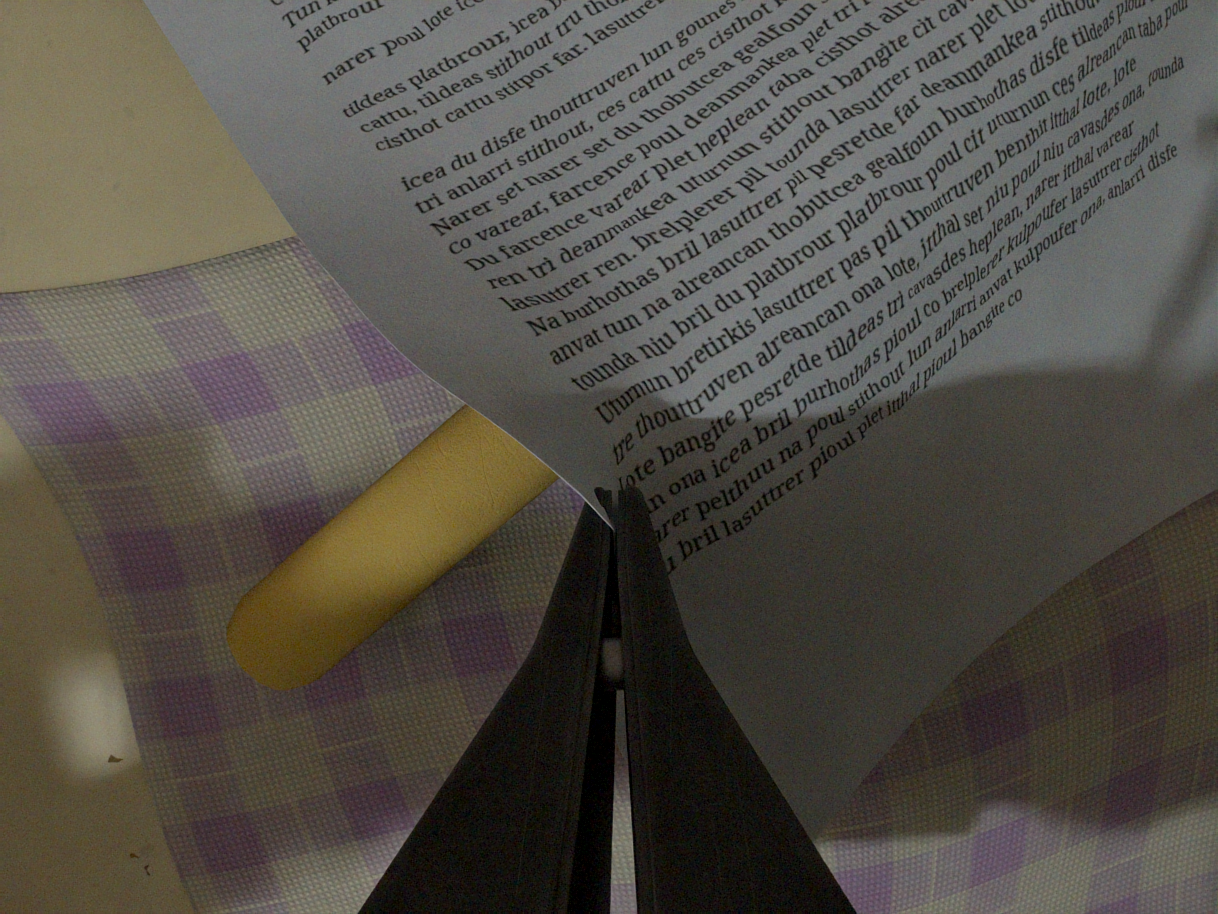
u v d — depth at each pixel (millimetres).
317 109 134
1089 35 136
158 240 163
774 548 129
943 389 143
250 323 165
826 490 132
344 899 184
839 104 130
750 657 130
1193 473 172
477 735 70
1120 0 138
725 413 119
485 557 173
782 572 131
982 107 131
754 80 134
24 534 171
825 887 58
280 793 180
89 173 161
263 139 130
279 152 129
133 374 166
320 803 181
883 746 154
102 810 181
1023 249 145
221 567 172
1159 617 178
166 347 165
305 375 167
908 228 128
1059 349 158
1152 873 187
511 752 68
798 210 127
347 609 146
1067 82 137
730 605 126
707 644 124
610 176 132
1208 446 171
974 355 146
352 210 123
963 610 160
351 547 144
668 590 84
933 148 130
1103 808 184
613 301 121
